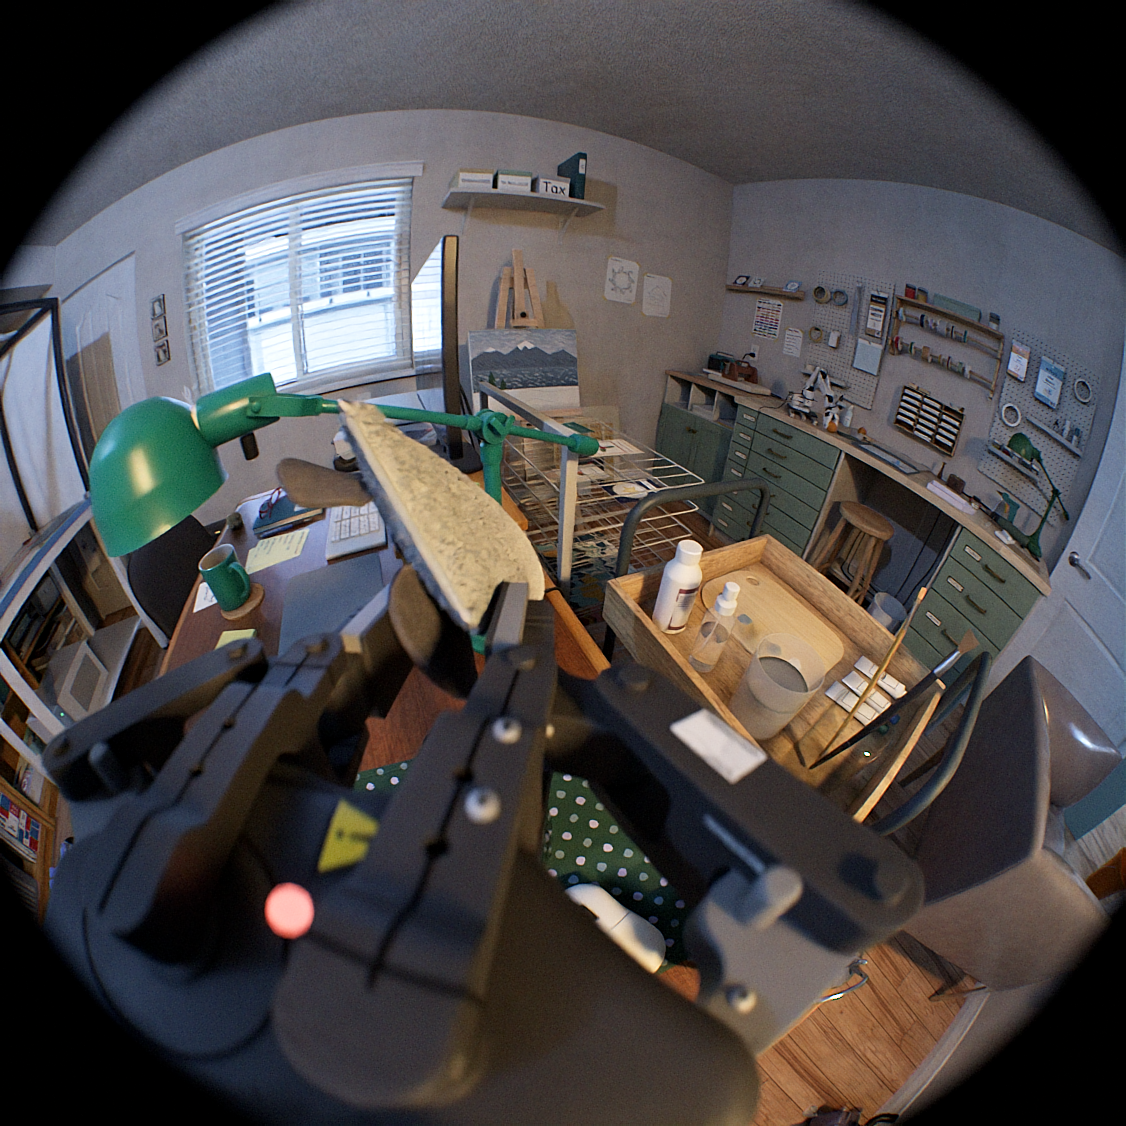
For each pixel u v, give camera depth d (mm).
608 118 917
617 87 630
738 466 1825
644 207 1486
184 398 1027
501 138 970
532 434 409
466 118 820
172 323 771
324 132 571
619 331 1971
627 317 1931
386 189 978
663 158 1270
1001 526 794
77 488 557
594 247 1578
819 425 1424
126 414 99
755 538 618
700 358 2313
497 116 861
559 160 1155
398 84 448
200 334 962
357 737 65
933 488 936
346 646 69
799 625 519
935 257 734
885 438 1455
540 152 1092
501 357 1460
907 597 1530
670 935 221
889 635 430
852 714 297
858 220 978
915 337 1072
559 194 1143
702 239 1730
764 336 1929
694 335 2180
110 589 1122
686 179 1404
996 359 713
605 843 300
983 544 766
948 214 511
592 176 1273
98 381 601
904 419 1254
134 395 815
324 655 59
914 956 353
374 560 627
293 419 1448
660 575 533
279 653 437
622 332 1982
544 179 1066
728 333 2176
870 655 464
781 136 728
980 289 612
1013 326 547
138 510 115
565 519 600
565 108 834
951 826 416
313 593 545
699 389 2142
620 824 55
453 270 351
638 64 446
